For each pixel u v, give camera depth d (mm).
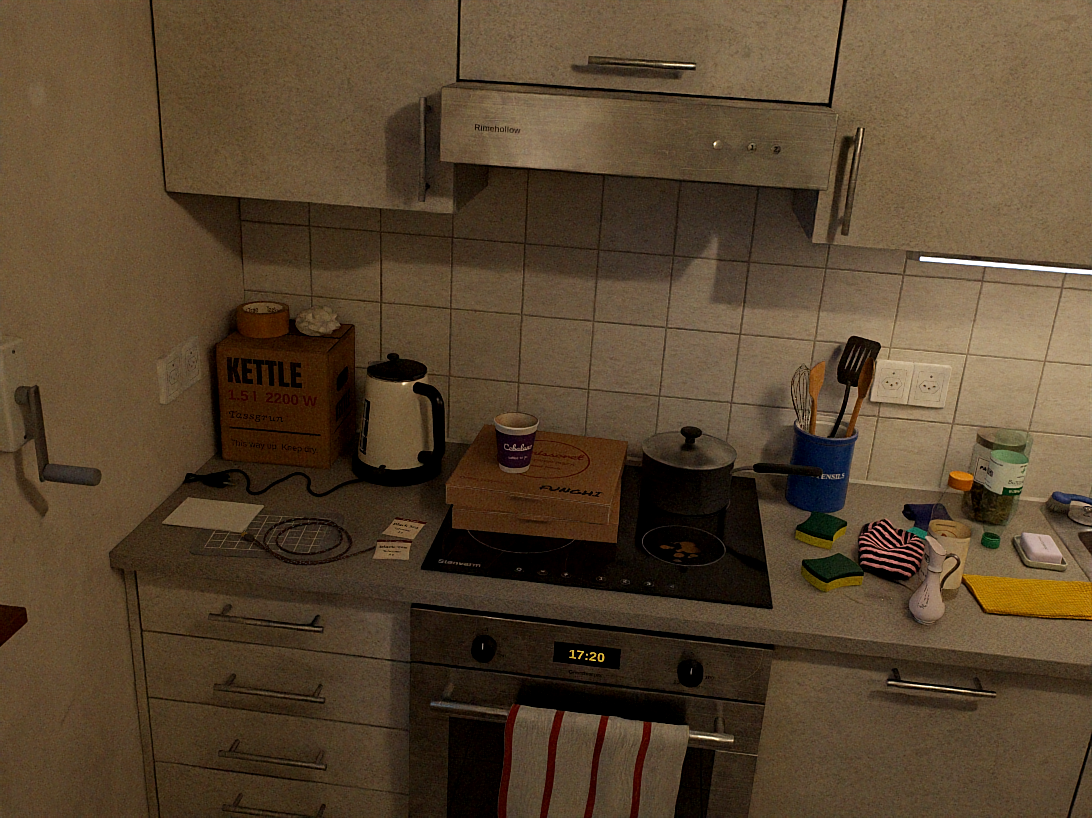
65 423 1603
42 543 1573
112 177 1670
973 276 2037
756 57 1644
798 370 2007
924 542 1973
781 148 1563
